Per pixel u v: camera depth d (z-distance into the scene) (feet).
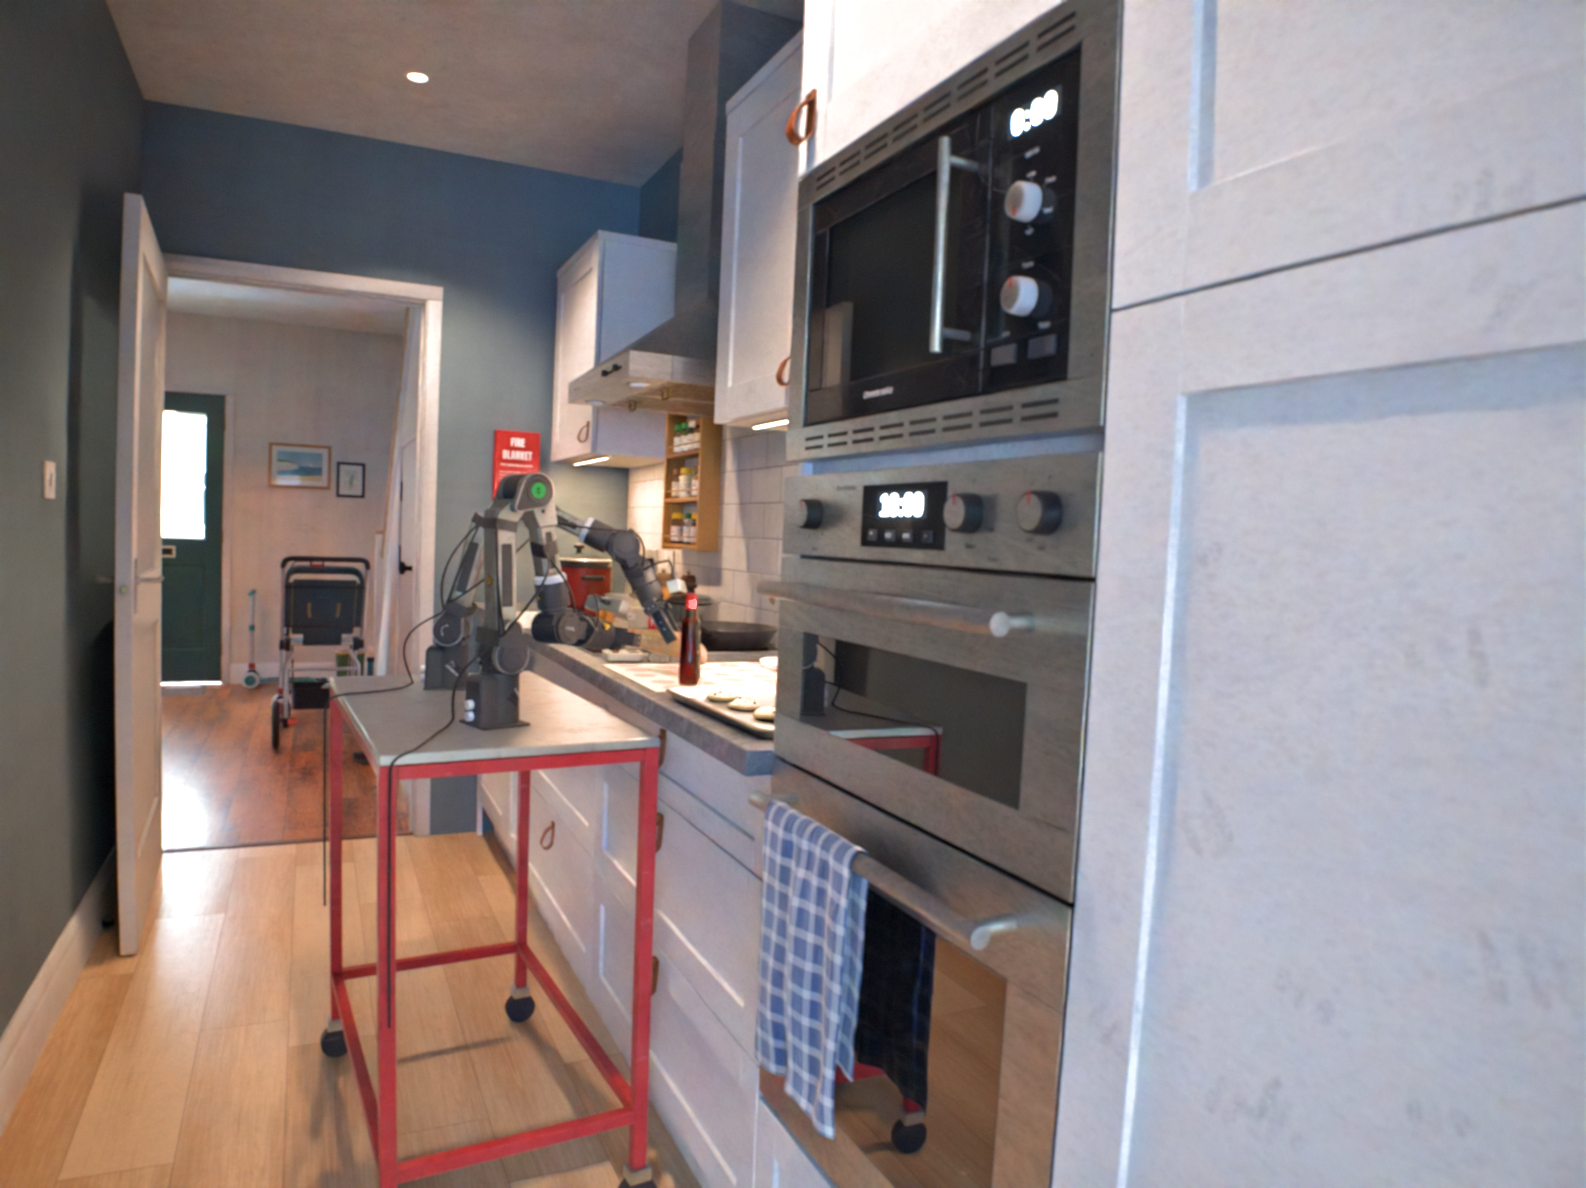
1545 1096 1.622
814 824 3.694
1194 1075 2.323
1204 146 2.339
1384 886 1.912
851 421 3.840
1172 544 2.405
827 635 3.993
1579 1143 1.568
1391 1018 1.886
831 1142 3.891
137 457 8.326
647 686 6.058
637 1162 5.448
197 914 9.317
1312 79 2.069
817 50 4.142
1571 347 1.617
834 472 4.182
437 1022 7.564
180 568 21.861
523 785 7.524
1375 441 1.948
